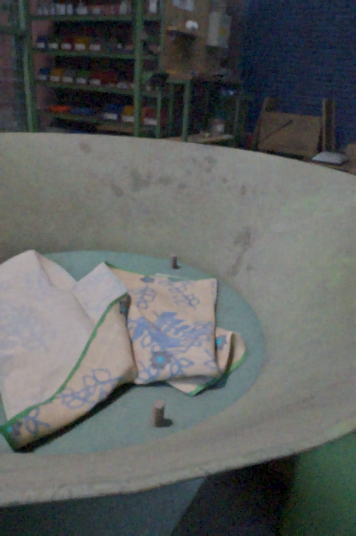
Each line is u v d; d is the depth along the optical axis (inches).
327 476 26.12
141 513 14.76
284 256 19.22
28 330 14.60
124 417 12.33
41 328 14.75
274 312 17.12
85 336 14.63
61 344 14.21
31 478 4.62
